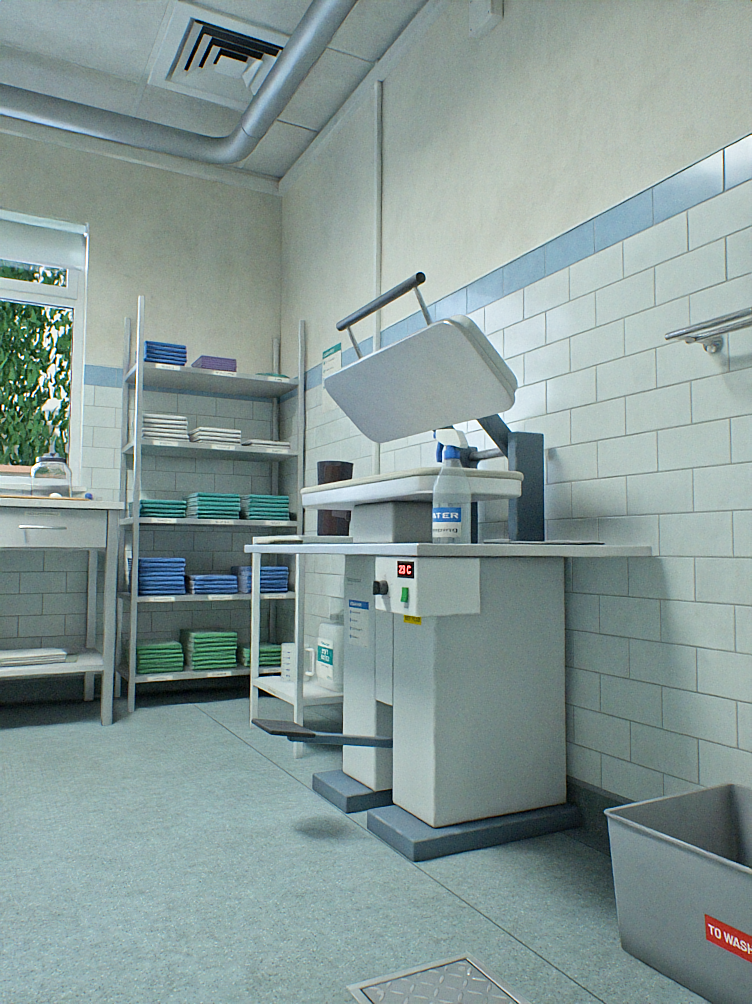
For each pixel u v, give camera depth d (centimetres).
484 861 176.0
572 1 215.3
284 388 388.8
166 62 321.1
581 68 211.0
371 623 214.7
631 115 193.8
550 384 217.9
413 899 156.6
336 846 184.3
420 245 286.3
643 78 190.7
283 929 143.9
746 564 160.4
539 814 193.1
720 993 119.4
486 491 177.4
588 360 204.5
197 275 399.3
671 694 176.4
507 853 180.7
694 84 176.7
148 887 161.4
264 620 406.0
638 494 187.3
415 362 199.9
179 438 356.4
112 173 382.2
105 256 378.5
